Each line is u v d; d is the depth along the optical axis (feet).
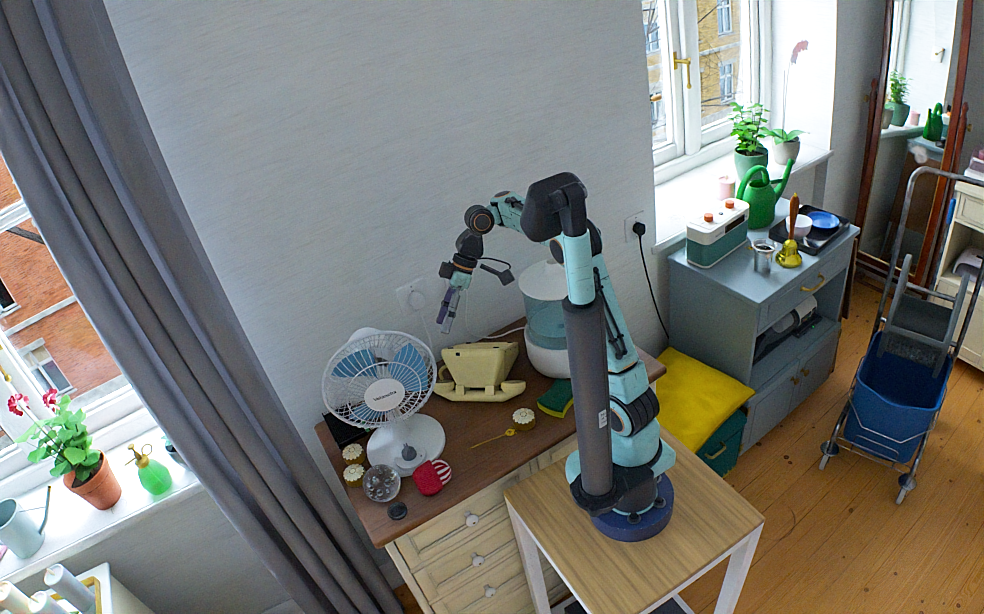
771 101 7.471
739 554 3.470
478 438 4.114
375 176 4.007
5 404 4.093
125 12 2.723
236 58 3.180
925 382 5.708
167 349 3.169
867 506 5.528
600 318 2.273
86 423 4.666
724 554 3.195
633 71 4.736
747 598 5.120
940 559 4.704
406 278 4.509
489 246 4.782
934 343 4.994
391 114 3.860
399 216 4.243
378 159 3.961
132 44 2.826
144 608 4.279
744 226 5.660
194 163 3.329
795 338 6.325
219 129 3.320
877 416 5.315
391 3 3.500
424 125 4.020
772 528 5.686
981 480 5.226
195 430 3.519
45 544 3.904
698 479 3.597
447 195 4.371
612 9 4.349
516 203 3.118
